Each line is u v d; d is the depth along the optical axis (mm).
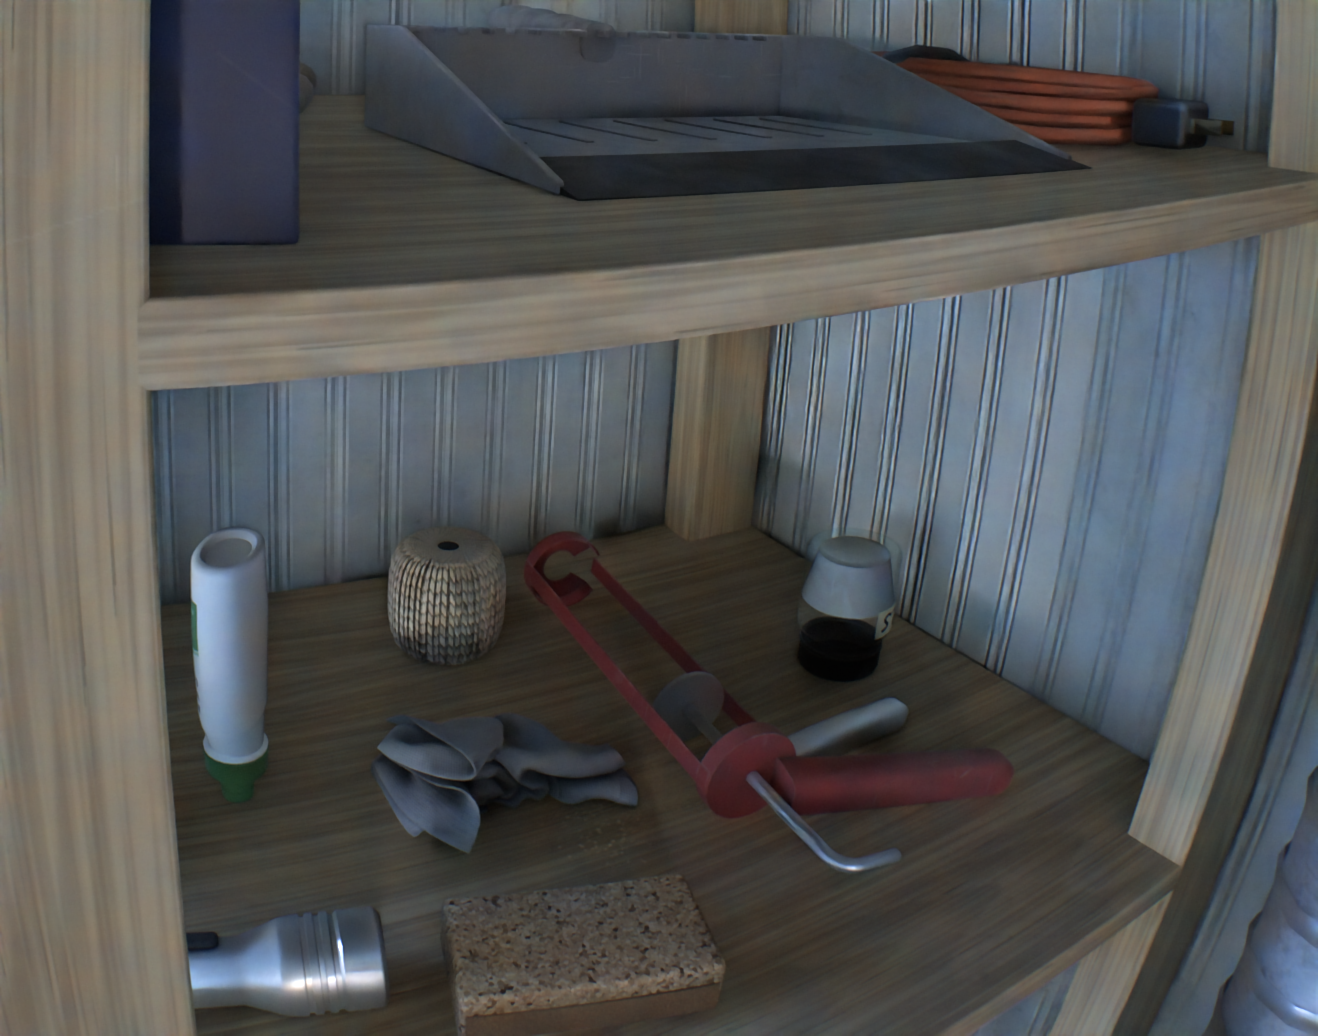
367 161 396
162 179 240
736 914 409
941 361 664
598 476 826
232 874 438
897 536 687
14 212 185
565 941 370
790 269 249
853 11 753
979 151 414
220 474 715
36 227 186
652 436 843
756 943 388
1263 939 316
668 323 237
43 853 189
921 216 295
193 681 605
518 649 657
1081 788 462
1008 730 526
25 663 188
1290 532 378
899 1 710
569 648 657
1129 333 531
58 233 188
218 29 241
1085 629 533
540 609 709
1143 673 490
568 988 343
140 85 192
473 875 445
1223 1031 312
